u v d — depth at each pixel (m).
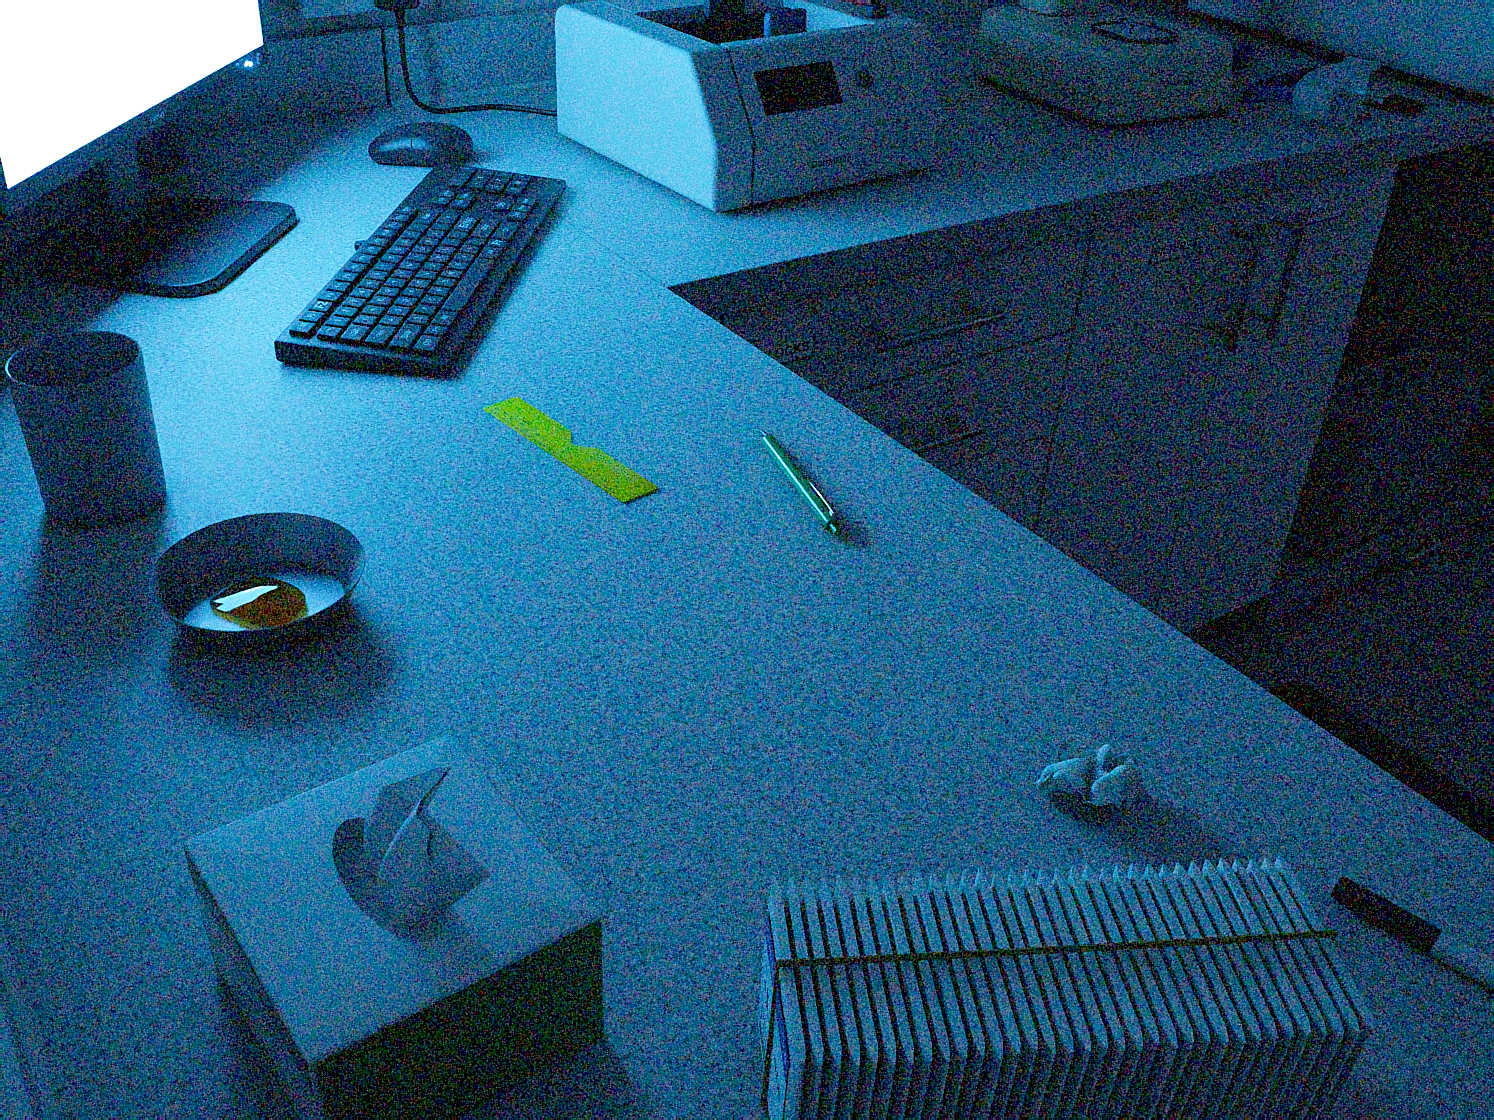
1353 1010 0.486
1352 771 0.713
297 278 1.189
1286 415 1.984
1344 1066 0.492
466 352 1.080
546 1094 0.535
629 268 1.237
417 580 0.821
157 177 1.394
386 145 1.433
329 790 0.565
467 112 1.619
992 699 0.751
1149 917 0.517
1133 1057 0.472
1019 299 1.525
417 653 0.763
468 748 0.700
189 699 0.722
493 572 0.831
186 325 1.102
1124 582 1.950
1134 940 0.506
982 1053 0.462
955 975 0.490
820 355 1.394
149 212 1.277
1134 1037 0.470
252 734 0.701
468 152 1.448
